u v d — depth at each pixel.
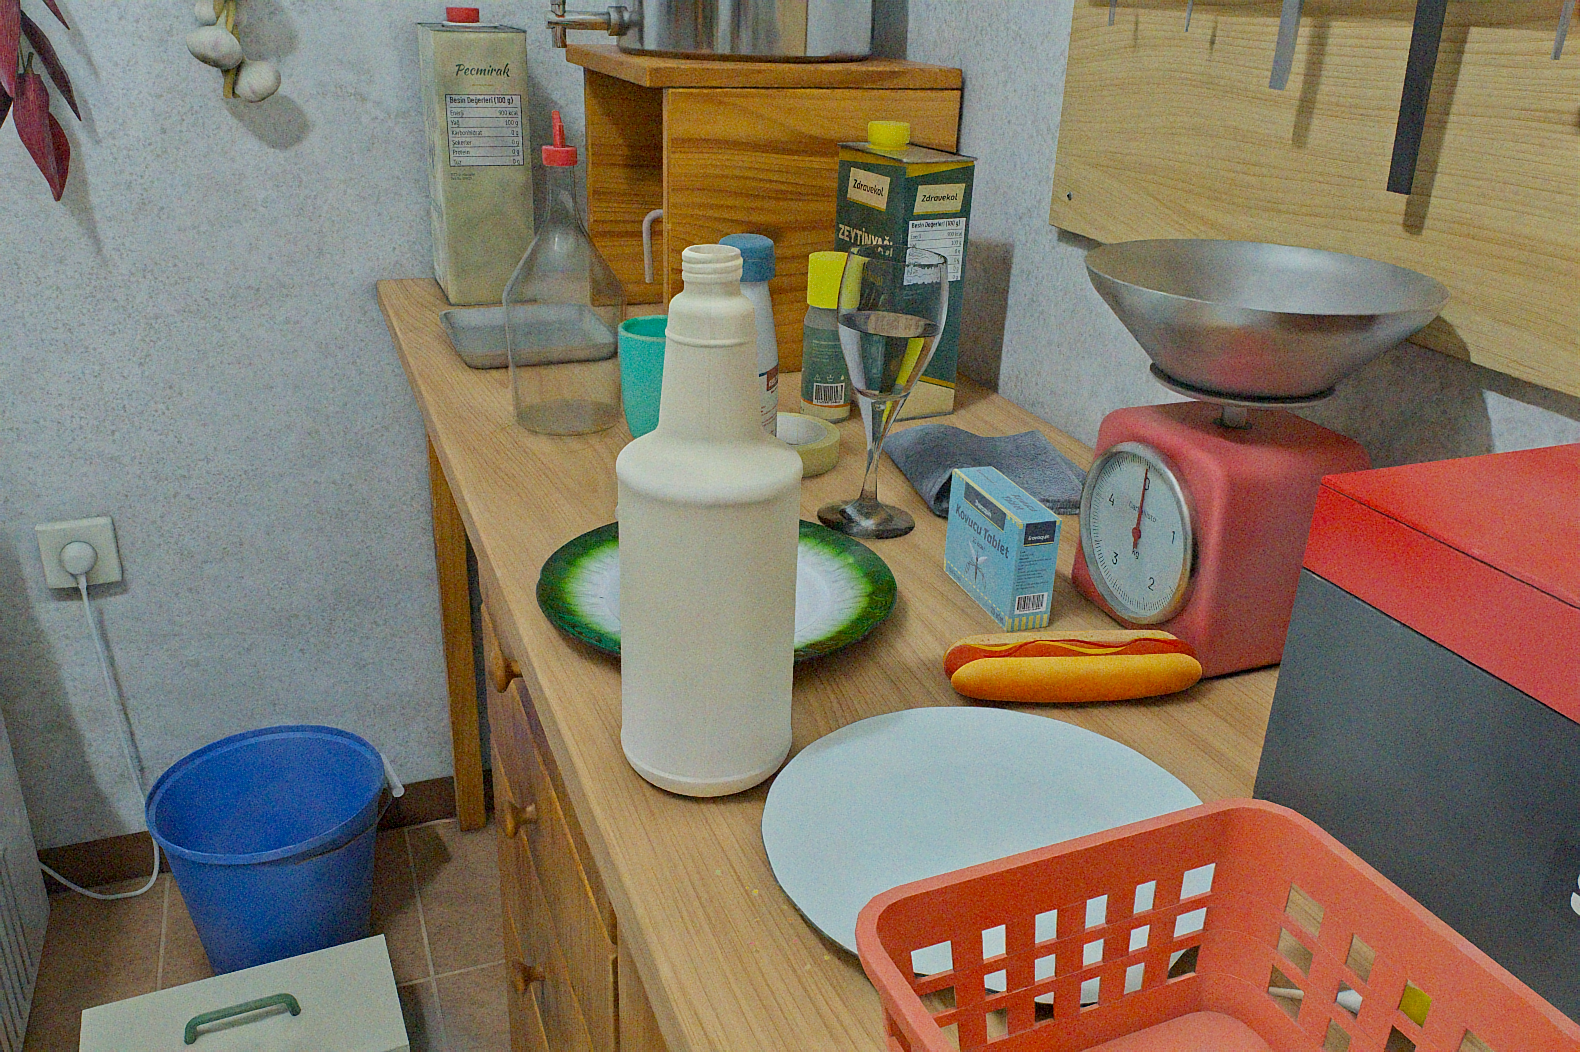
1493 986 0.400
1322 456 0.727
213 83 1.475
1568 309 0.677
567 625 0.738
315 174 1.552
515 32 1.419
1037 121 1.149
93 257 1.498
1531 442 0.724
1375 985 0.440
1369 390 0.829
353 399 1.674
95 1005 1.594
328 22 1.495
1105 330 1.090
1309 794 0.597
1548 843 0.481
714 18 1.192
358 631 1.801
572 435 1.102
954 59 1.273
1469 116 0.719
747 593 0.571
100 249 1.498
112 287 1.518
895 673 0.741
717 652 0.579
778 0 1.187
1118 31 1.002
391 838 1.920
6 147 1.425
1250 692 0.735
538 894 1.022
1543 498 0.550
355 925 1.645
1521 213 0.696
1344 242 0.814
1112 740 0.651
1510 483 0.566
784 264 1.252
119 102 1.448
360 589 1.778
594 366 1.299
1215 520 0.708
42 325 1.506
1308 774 0.597
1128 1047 0.479
